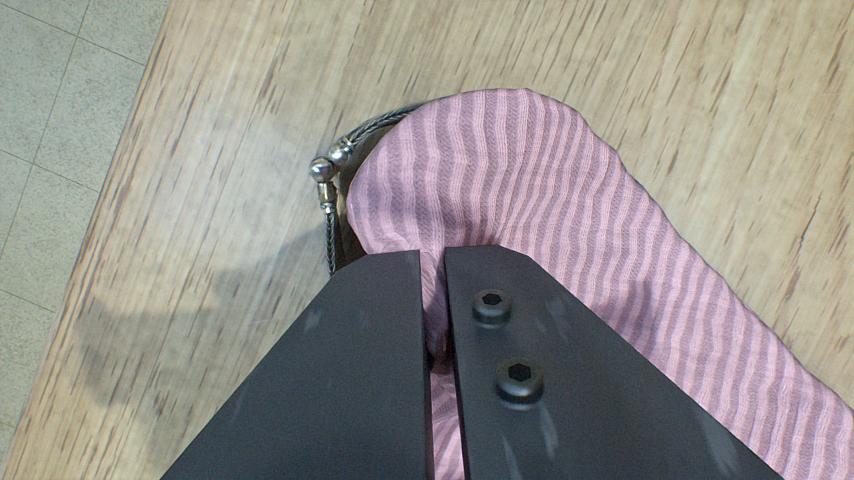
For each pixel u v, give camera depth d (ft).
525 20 0.444
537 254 0.379
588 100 0.448
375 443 0.179
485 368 0.209
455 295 0.255
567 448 0.173
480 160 0.317
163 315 0.478
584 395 0.193
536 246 0.379
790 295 0.457
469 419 0.186
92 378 0.486
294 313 0.474
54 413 0.490
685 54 0.442
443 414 0.368
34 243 3.590
